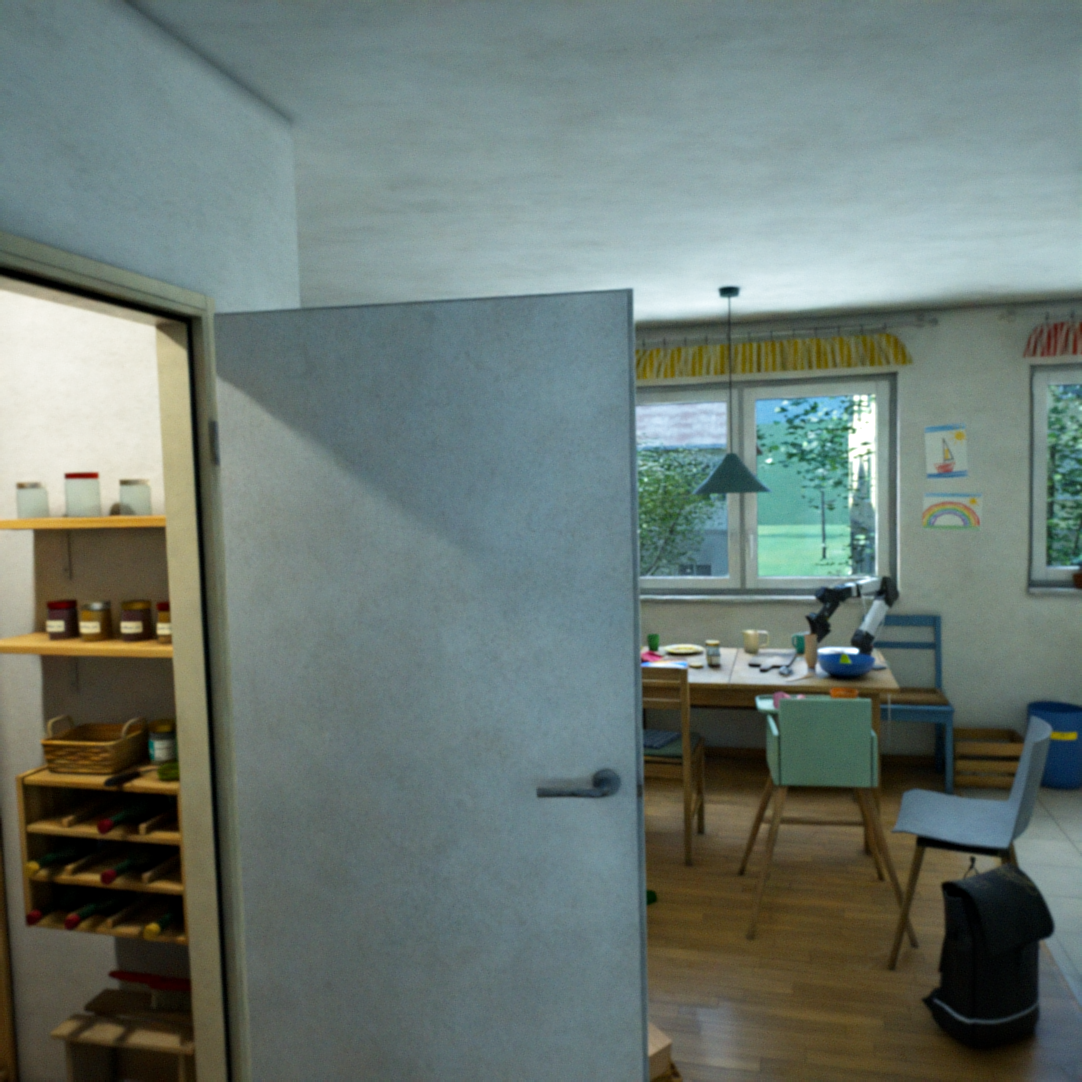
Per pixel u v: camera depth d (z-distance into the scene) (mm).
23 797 2139
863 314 5031
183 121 1814
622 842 1777
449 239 3295
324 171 2560
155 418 2281
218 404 1839
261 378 1821
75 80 1538
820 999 2865
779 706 3297
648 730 4227
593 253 3551
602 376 1718
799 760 3296
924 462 5007
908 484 5036
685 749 3843
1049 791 4672
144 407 2287
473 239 3304
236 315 1820
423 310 1761
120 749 2158
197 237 1854
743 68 1991
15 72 1417
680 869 3854
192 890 1939
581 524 1744
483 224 3119
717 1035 2693
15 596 2431
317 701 1853
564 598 1759
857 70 2016
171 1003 2266
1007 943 2556
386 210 2933
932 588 5044
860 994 2886
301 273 3746
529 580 1767
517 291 4206
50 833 2130
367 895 1867
